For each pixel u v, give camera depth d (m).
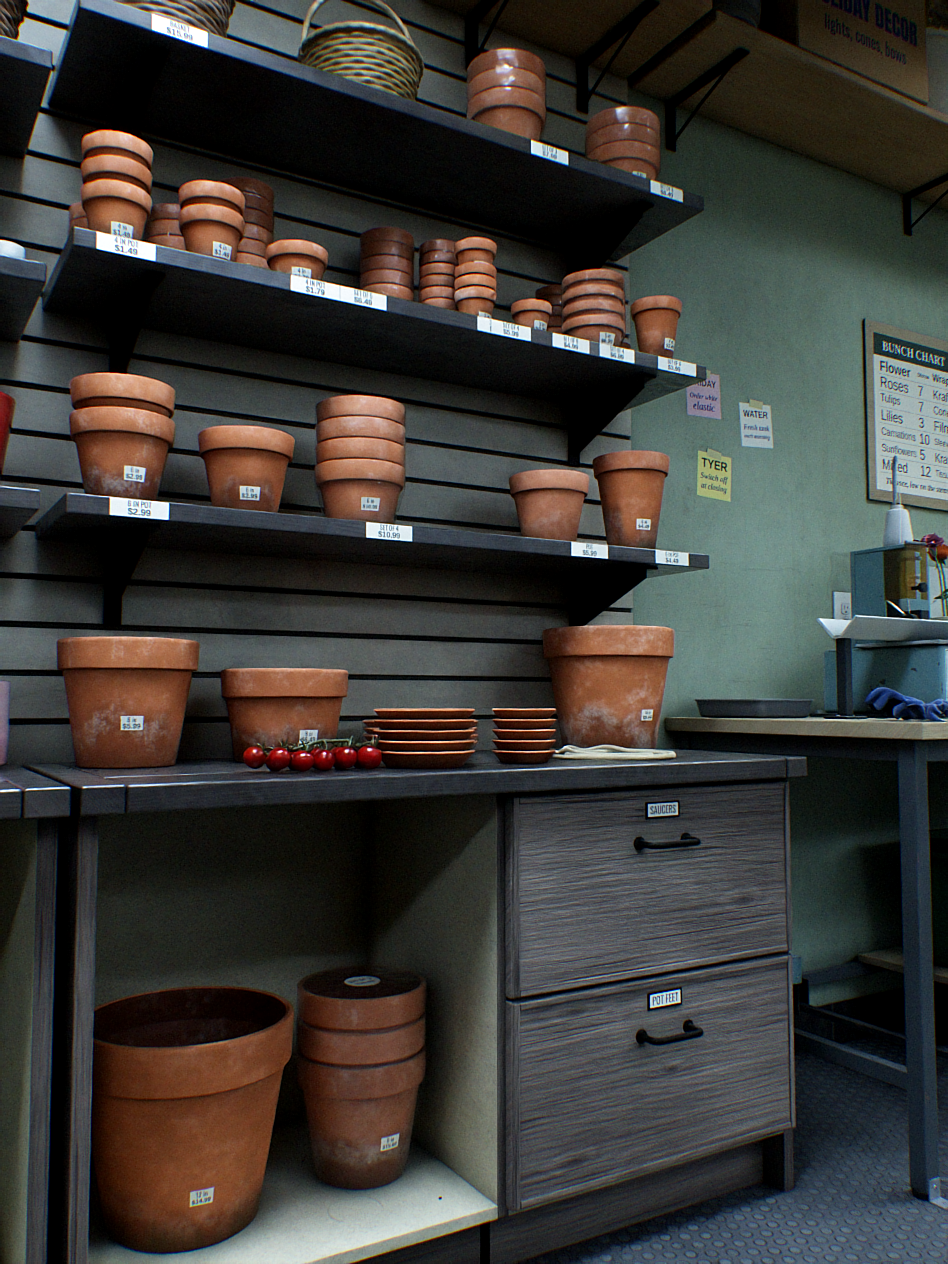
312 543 1.671
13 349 1.635
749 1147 1.793
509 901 1.496
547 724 1.593
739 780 1.708
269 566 1.831
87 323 1.695
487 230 2.117
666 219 2.076
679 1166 1.711
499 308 2.125
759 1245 1.592
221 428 1.587
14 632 1.612
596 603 2.098
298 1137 1.706
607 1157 1.553
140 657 1.461
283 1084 1.775
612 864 1.589
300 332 1.756
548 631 1.958
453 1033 1.598
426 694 1.978
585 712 1.910
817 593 2.582
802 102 2.409
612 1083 1.566
